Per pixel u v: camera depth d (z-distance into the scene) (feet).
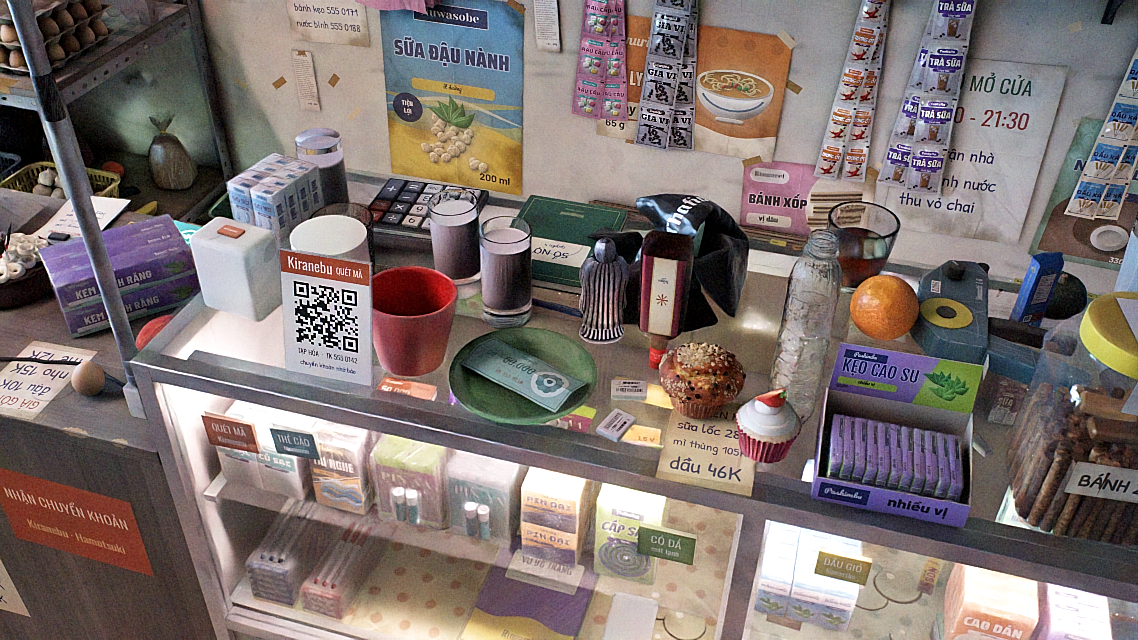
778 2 7.015
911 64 7.002
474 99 8.145
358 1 7.774
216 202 9.600
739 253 4.349
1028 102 6.916
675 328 3.775
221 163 9.107
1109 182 7.044
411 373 3.855
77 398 4.543
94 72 7.349
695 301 4.162
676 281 3.641
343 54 8.256
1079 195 7.152
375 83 8.330
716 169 7.897
